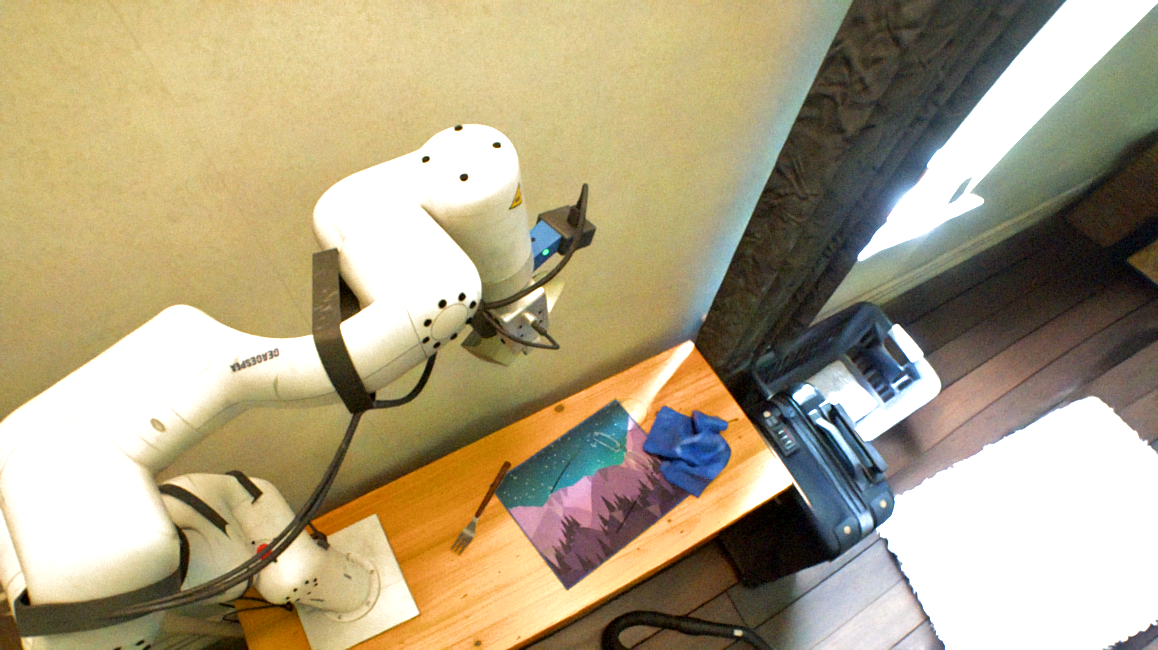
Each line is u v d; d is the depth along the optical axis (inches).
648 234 30.89
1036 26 20.20
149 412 11.23
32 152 12.42
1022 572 55.32
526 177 22.55
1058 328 72.07
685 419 40.08
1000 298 74.26
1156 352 70.31
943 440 64.36
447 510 37.98
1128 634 54.28
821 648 54.35
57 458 10.39
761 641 53.61
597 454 39.63
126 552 10.41
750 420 42.78
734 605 56.50
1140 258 74.12
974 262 77.16
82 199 13.91
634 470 39.14
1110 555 56.32
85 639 11.42
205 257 17.84
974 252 75.53
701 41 19.94
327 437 32.74
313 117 15.61
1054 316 73.04
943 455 63.48
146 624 12.90
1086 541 57.17
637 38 18.56
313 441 32.30
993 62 21.68
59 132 12.36
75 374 11.16
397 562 36.04
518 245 15.65
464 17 15.09
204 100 13.49
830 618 55.65
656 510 37.95
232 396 12.21
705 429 39.12
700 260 36.70
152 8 11.31
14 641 25.38
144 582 11.31
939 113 24.49
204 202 16.07
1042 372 68.81
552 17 16.38
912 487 61.74
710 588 57.25
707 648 54.68
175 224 16.14
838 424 42.23
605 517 37.75
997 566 55.66
